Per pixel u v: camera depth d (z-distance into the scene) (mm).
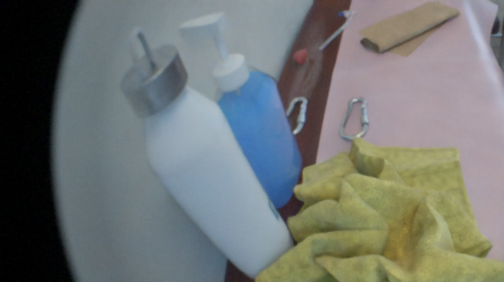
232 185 219
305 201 358
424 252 260
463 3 695
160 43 229
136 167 199
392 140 435
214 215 215
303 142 431
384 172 338
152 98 148
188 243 266
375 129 447
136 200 195
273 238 283
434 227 282
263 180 322
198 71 303
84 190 134
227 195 216
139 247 189
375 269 260
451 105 480
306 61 555
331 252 300
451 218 328
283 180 349
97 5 135
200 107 188
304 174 389
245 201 237
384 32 565
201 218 213
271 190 337
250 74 314
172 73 157
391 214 328
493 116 462
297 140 433
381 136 440
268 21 503
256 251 266
